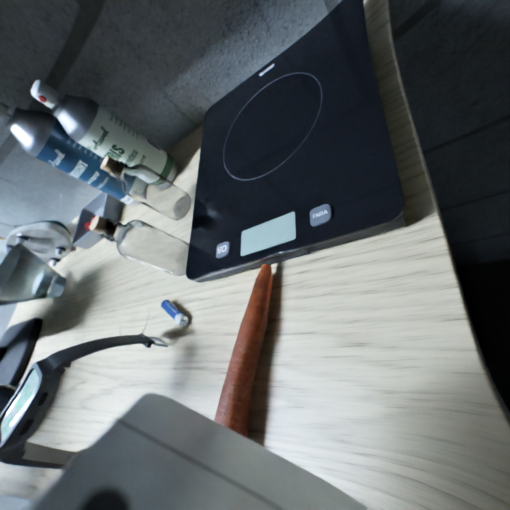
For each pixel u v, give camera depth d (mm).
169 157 395
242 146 288
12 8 312
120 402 309
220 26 297
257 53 320
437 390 144
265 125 276
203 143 342
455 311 150
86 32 312
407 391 152
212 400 232
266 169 253
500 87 363
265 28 297
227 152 302
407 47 314
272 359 209
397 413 151
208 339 257
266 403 201
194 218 301
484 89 362
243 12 286
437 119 393
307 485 57
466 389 138
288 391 194
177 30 301
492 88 362
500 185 520
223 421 189
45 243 553
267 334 219
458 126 404
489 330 768
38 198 582
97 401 338
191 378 254
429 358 150
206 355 252
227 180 285
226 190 281
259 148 270
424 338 155
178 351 277
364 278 187
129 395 303
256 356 205
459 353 143
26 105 393
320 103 237
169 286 324
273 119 271
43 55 337
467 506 130
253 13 287
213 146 325
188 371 260
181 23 296
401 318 165
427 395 146
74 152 367
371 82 211
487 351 778
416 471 140
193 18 292
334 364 180
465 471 132
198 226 291
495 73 349
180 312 285
